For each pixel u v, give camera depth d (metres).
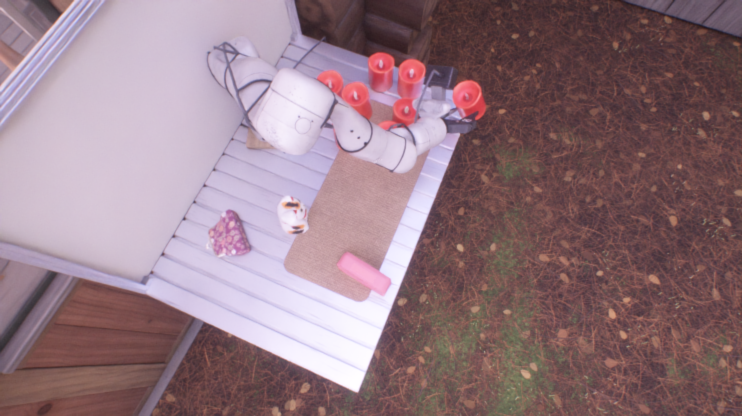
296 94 0.551
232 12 0.995
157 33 0.803
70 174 0.737
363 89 1.158
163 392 1.622
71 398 1.186
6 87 0.582
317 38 1.467
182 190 1.071
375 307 1.038
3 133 0.605
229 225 1.071
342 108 0.619
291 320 1.028
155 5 0.774
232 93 0.748
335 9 1.304
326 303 1.054
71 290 1.014
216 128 1.112
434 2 1.549
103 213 0.844
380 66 1.198
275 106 0.558
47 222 0.729
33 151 0.657
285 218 1.006
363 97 1.161
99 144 0.771
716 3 2.067
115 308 1.206
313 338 1.014
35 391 1.039
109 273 0.928
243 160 1.180
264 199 1.138
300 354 1.001
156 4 0.776
